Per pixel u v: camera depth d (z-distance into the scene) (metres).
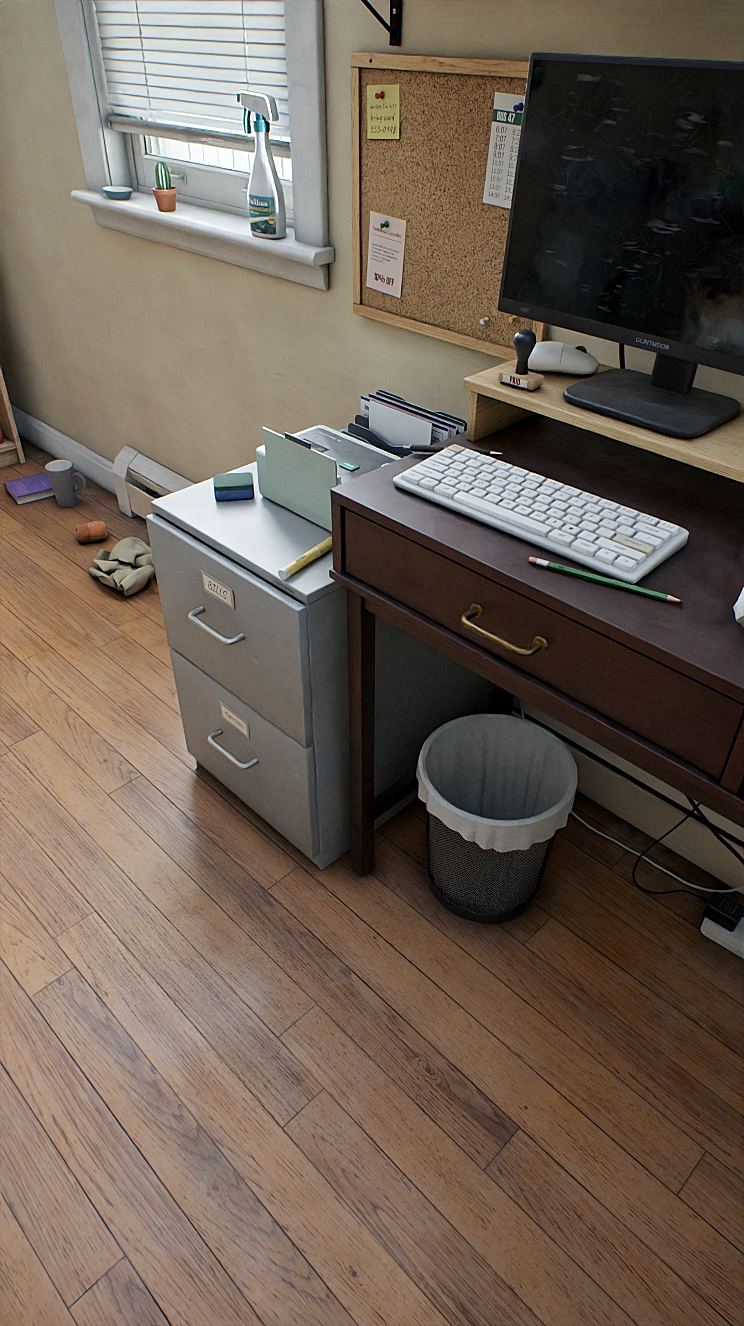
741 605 0.855
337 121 1.523
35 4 2.012
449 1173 1.195
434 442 1.494
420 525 1.051
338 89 1.492
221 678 1.518
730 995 1.410
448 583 1.049
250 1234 1.135
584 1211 1.158
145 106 1.924
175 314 2.152
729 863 1.529
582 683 0.959
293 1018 1.376
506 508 1.051
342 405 1.845
